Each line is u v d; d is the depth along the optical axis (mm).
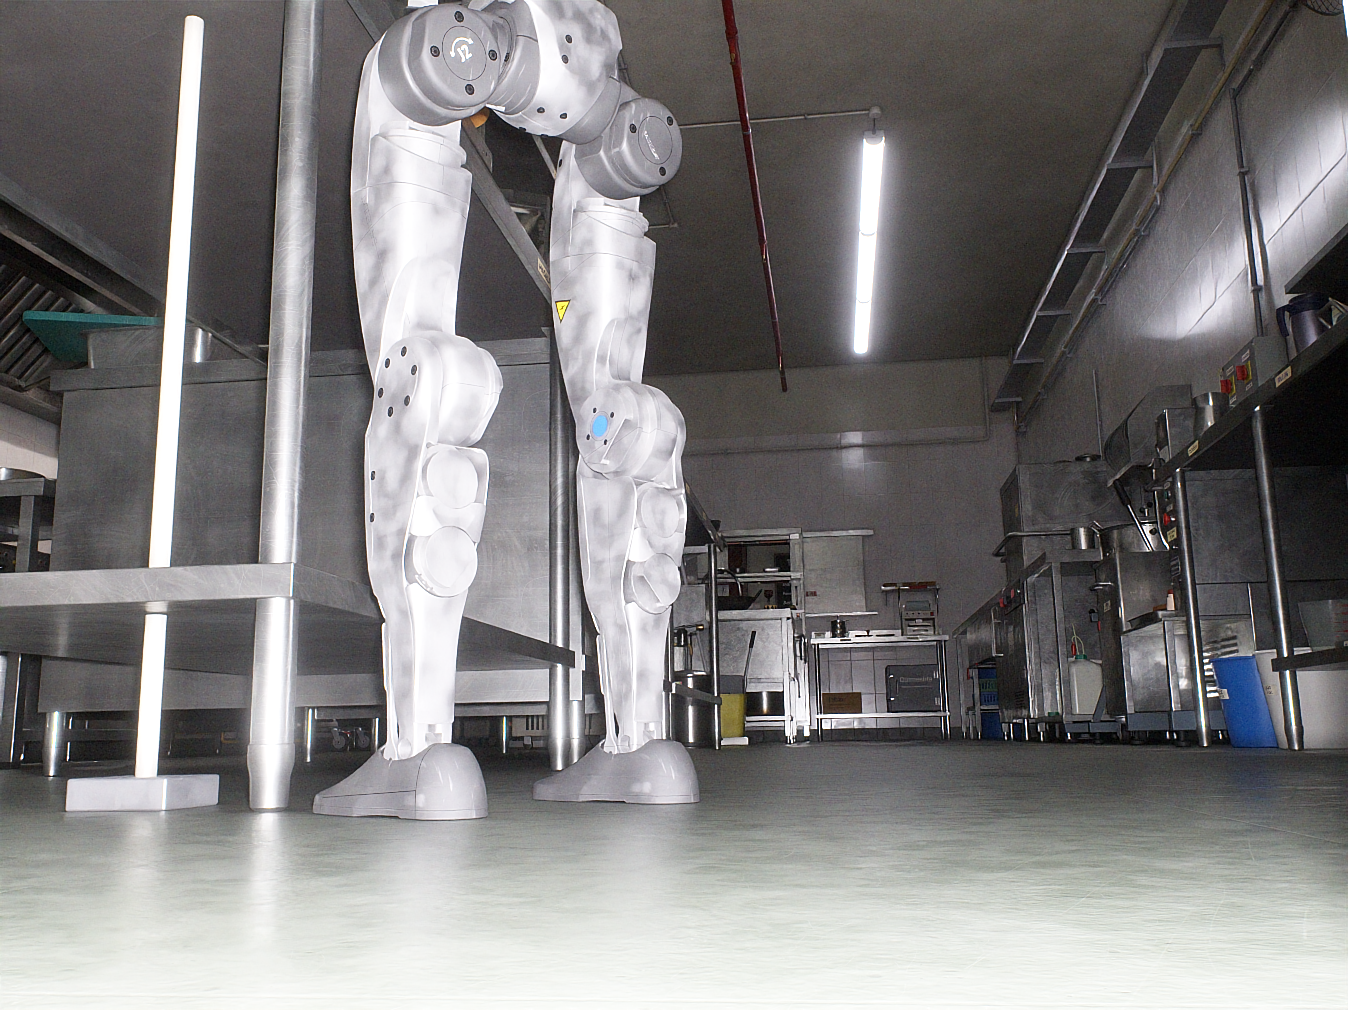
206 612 1196
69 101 1491
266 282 2088
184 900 466
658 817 897
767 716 7816
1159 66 5308
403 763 942
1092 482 6404
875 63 6216
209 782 1188
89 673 2474
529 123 1161
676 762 1085
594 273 1205
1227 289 5153
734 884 486
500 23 1118
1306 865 516
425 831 800
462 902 446
